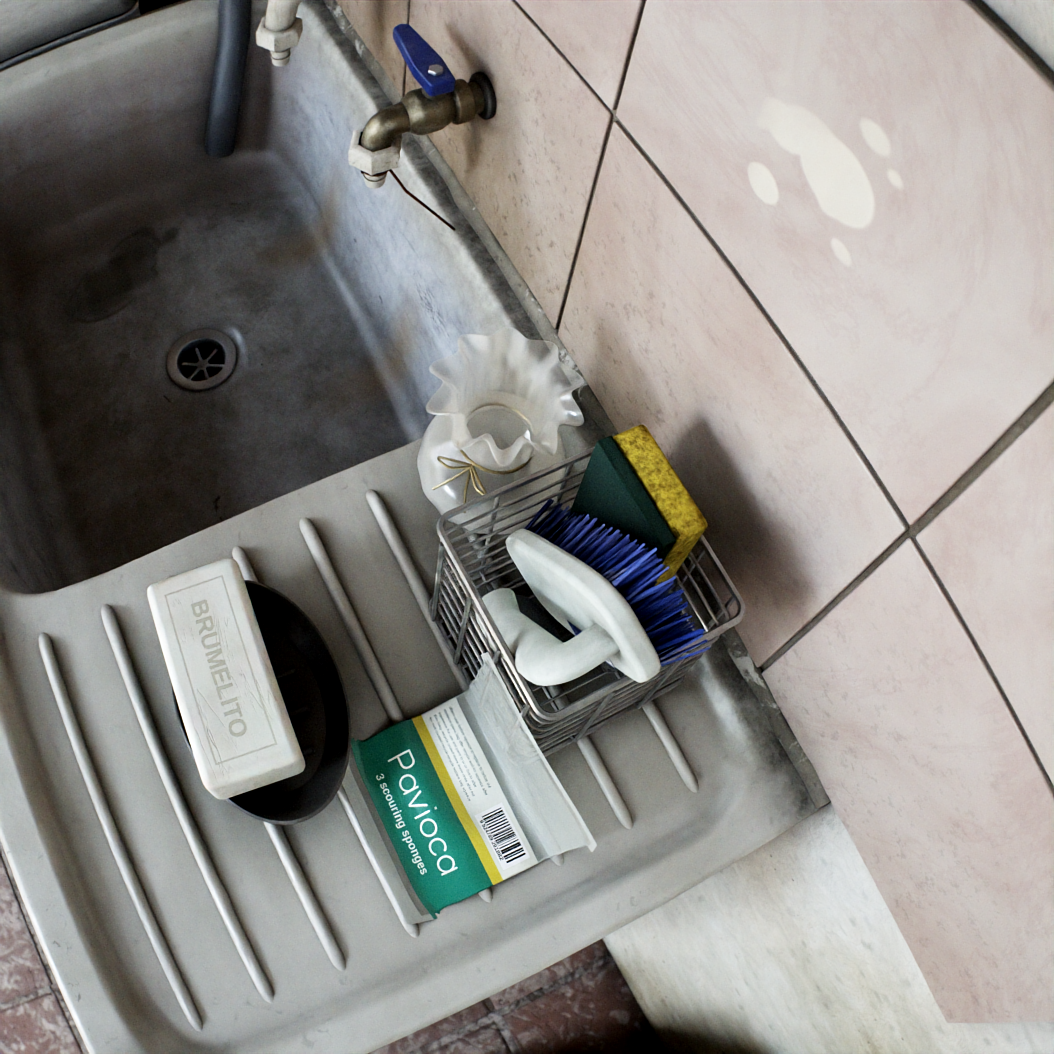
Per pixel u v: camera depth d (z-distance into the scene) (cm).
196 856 53.2
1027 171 27.0
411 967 52.6
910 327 35.9
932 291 33.9
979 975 46.9
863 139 33.5
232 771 49.5
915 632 43.3
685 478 58.7
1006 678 38.1
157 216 92.2
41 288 87.4
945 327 34.0
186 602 52.7
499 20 55.0
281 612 58.2
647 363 57.2
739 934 83.7
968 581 38.5
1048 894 39.3
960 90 28.0
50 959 48.6
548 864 55.9
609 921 53.9
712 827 56.9
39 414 82.1
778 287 42.8
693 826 57.7
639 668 44.3
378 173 62.5
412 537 63.2
